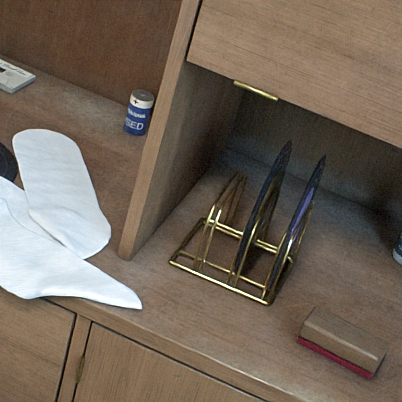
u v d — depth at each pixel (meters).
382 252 1.457
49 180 1.397
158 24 1.543
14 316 1.270
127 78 1.600
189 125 1.307
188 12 1.128
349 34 1.076
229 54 1.133
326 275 1.378
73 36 1.602
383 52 1.071
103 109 1.595
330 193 1.555
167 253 1.332
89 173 1.440
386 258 1.447
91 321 1.234
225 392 1.203
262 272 1.348
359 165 1.524
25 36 1.632
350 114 1.113
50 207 1.337
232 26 1.118
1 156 1.416
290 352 1.229
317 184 1.340
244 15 1.108
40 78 1.628
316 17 1.080
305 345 1.237
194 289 1.284
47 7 1.596
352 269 1.404
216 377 1.196
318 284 1.356
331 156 1.534
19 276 1.226
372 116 1.105
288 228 1.213
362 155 1.516
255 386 1.182
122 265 1.288
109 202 1.394
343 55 1.088
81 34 1.595
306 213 1.293
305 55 1.103
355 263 1.418
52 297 1.232
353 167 1.529
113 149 1.507
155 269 1.298
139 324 1.205
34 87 1.600
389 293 1.379
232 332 1.234
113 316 1.211
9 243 1.264
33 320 1.261
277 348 1.230
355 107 1.108
